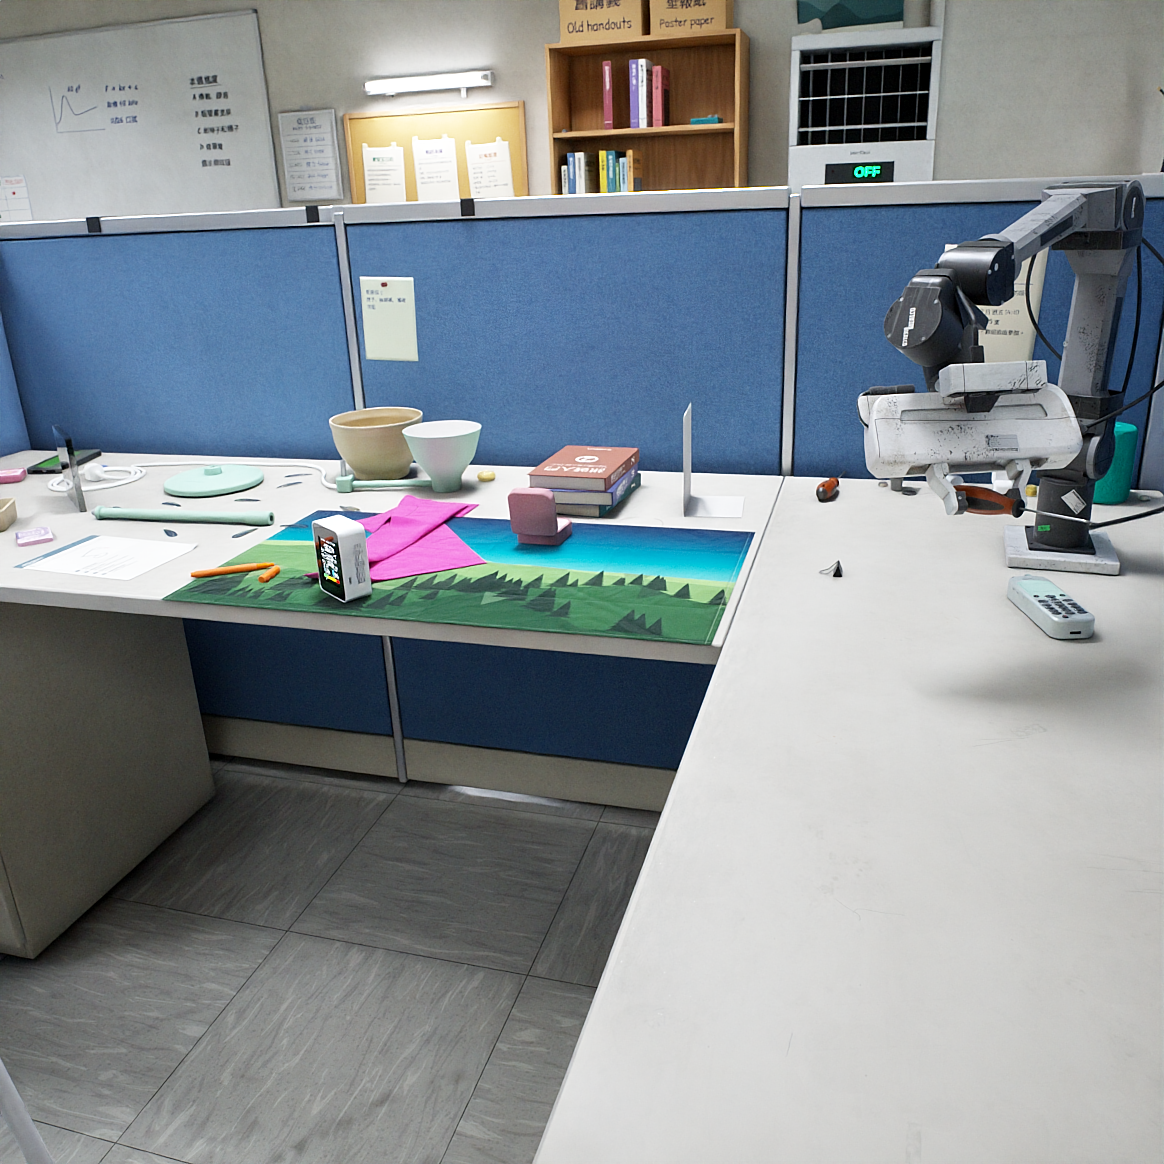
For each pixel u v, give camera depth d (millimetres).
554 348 1764
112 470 1920
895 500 1545
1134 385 1528
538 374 1789
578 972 1655
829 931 653
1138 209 1114
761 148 4277
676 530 1444
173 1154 1353
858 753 858
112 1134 1386
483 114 4537
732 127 4010
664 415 1751
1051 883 688
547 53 4101
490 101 4520
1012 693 947
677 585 1241
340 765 2233
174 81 4888
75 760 1774
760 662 1032
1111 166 3942
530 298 1745
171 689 2015
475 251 1743
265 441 1995
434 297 1793
